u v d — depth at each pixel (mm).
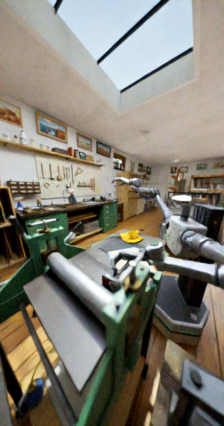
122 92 1960
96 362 274
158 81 1611
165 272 1683
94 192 3454
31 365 772
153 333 966
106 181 3875
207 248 530
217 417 187
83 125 2519
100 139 3254
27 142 1973
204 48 1077
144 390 683
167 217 1112
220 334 961
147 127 2561
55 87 1544
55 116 2199
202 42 1031
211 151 4113
